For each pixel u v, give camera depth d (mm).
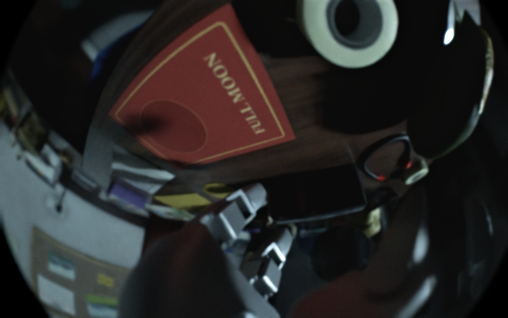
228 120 125
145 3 412
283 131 135
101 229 442
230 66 88
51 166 151
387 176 218
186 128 132
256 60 86
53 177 158
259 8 61
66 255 181
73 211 326
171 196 284
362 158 172
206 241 55
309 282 1188
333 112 118
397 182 247
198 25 66
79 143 177
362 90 99
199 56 82
